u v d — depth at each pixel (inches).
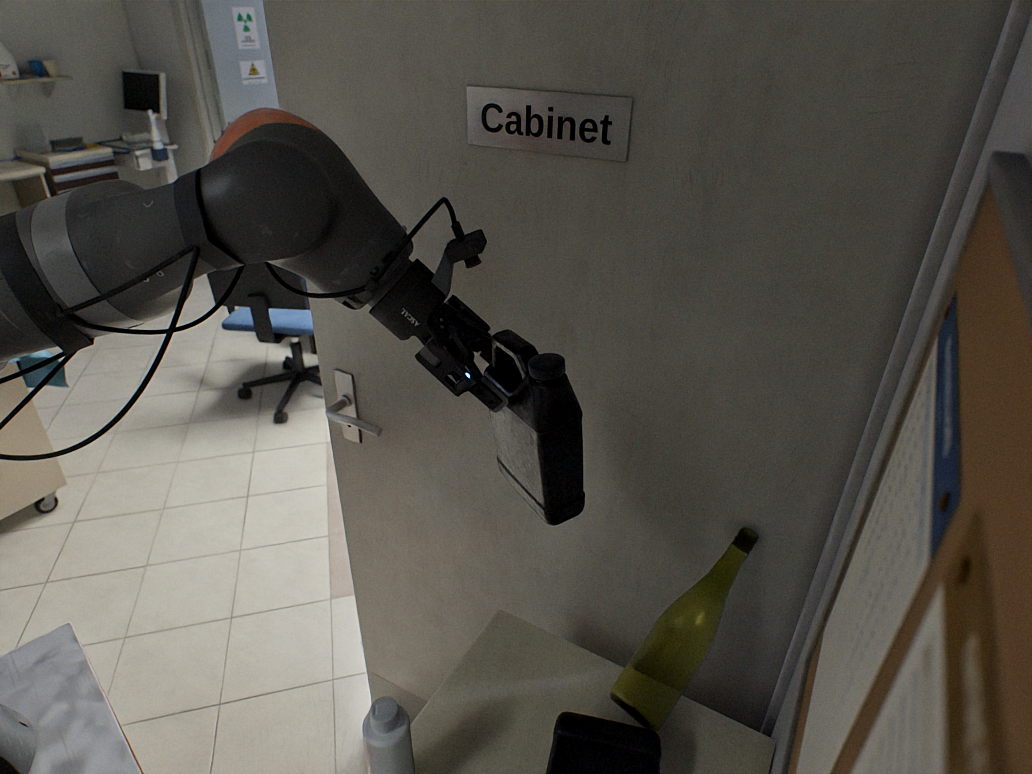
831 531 31.07
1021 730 4.70
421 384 43.22
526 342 26.24
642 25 27.45
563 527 42.85
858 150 25.77
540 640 37.59
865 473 28.94
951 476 9.30
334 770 63.77
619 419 36.92
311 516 95.43
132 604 80.95
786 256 28.80
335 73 35.69
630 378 35.38
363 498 52.07
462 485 45.74
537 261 34.90
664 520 38.60
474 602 51.19
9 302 22.57
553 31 29.26
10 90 145.73
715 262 30.41
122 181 23.76
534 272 35.29
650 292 32.61
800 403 31.48
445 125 33.91
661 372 34.32
